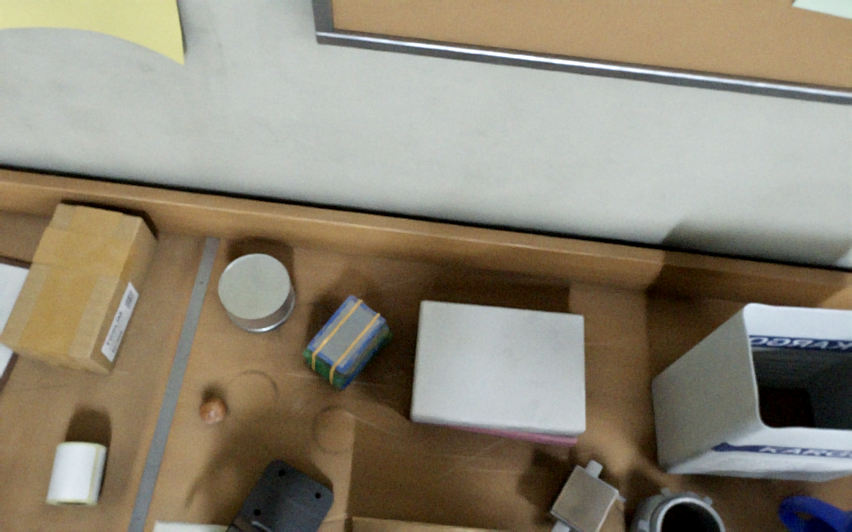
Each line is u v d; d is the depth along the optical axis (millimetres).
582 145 595
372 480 682
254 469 683
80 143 691
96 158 713
